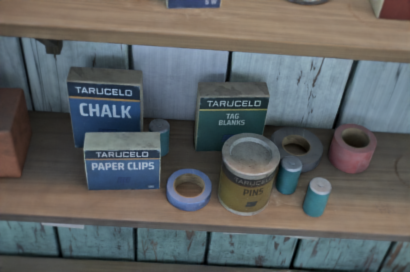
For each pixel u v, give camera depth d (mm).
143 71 918
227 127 900
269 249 1266
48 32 598
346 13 652
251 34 607
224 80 931
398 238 850
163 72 919
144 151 808
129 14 617
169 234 1230
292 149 955
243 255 1283
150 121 978
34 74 925
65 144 924
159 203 851
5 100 841
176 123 979
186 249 1269
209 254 1282
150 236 1236
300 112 977
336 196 887
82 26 595
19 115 844
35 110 982
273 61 902
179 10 630
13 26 594
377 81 927
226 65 910
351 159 902
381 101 958
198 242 1250
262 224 837
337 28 628
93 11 616
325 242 1244
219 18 625
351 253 1273
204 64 907
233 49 611
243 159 807
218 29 609
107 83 826
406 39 622
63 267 1259
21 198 838
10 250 1279
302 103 963
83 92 837
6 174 856
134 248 1287
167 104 967
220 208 853
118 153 807
